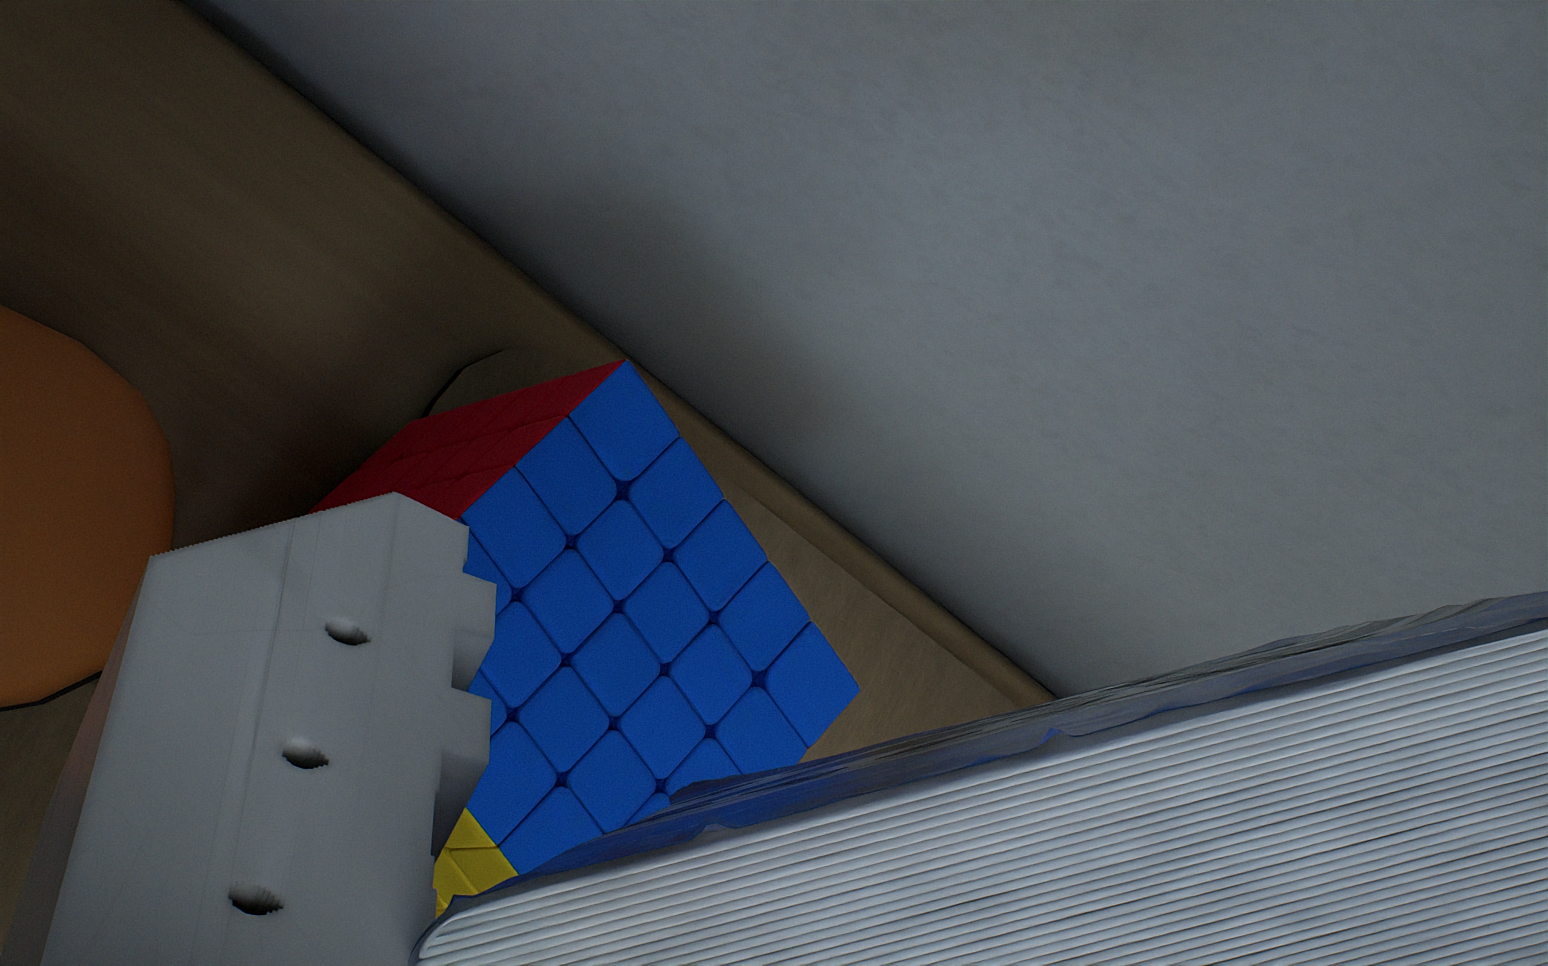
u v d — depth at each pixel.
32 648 0.328
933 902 0.098
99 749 0.102
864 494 0.455
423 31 0.381
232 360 0.387
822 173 0.371
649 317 0.430
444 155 0.410
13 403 0.326
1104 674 0.481
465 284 0.414
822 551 0.453
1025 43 0.327
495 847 0.331
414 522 0.127
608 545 0.347
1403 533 0.394
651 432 0.353
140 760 0.102
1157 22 0.313
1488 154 0.310
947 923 0.098
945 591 0.477
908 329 0.400
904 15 0.332
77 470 0.332
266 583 0.117
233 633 0.112
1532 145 0.305
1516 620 0.101
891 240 0.379
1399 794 0.098
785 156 0.371
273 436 0.389
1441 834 0.097
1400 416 0.366
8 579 0.323
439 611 0.121
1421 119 0.309
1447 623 0.116
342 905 0.100
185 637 0.111
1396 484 0.383
